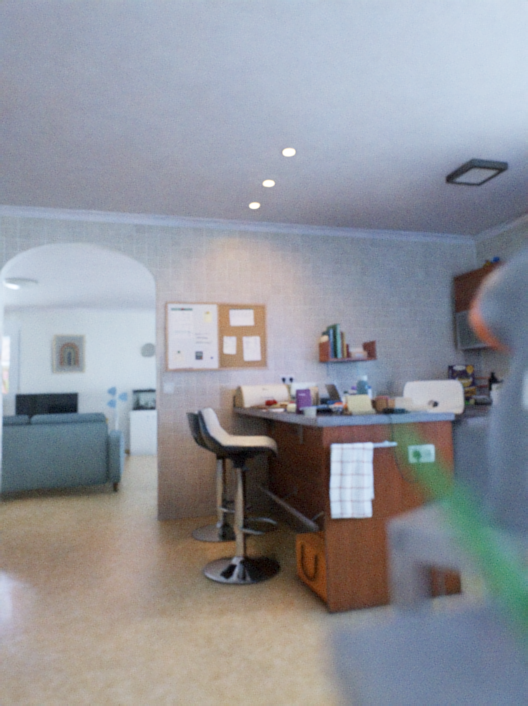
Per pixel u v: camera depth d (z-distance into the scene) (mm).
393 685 286
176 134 2814
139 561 2975
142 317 8662
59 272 5882
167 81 2333
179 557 3027
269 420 4022
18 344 8089
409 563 775
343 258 4566
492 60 2247
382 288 4646
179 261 4158
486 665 304
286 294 4385
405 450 345
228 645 1963
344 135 2877
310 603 2326
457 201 3963
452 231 4733
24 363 8093
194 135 2830
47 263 5468
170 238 4157
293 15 1943
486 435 828
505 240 4554
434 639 337
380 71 2303
